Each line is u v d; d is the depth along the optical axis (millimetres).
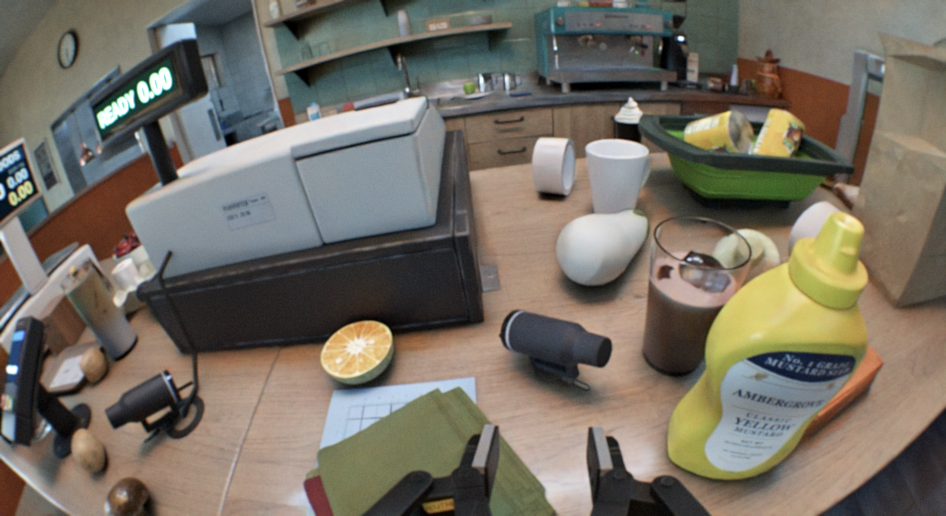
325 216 300
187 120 2022
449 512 125
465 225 312
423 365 324
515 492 208
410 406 272
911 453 662
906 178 233
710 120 505
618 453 145
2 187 237
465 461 146
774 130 474
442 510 124
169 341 382
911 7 523
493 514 195
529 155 1803
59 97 1381
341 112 2083
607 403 268
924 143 196
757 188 446
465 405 276
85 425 243
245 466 238
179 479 218
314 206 293
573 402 274
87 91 1479
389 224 312
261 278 308
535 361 302
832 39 1122
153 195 262
